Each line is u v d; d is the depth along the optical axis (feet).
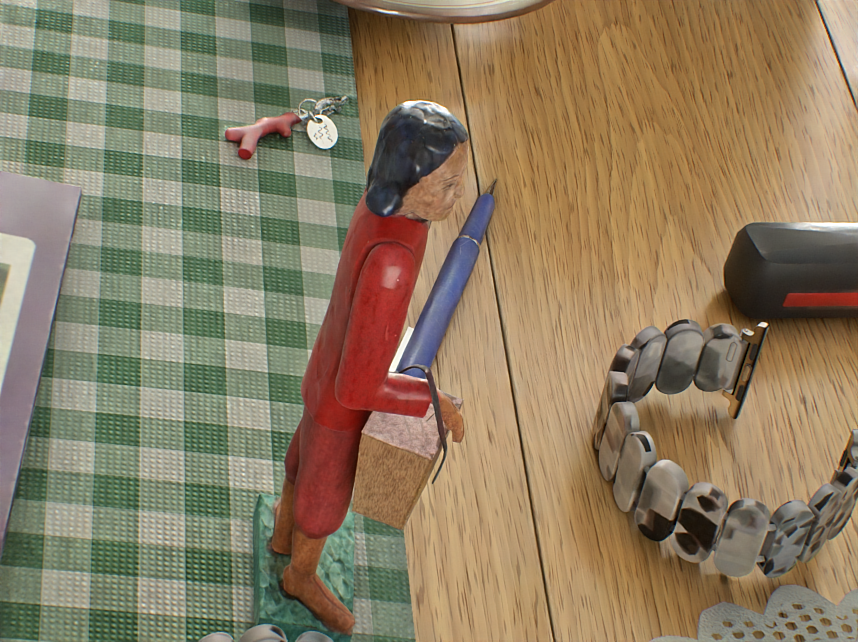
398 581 2.018
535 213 2.500
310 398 1.810
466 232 2.404
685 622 2.079
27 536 1.960
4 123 2.387
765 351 2.411
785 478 2.263
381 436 1.775
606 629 2.049
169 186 2.368
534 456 2.201
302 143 2.478
